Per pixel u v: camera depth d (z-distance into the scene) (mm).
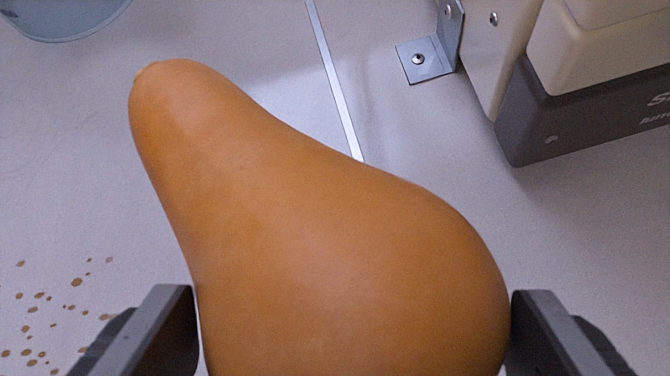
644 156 251
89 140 304
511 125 222
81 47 333
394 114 280
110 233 279
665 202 241
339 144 278
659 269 230
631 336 222
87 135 306
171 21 330
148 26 331
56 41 339
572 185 251
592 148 256
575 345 81
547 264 238
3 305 272
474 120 272
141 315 91
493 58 219
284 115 291
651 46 162
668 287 227
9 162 307
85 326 261
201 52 317
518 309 98
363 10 310
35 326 265
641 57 167
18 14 353
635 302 227
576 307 230
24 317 268
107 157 298
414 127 275
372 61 295
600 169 252
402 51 293
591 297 230
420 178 264
